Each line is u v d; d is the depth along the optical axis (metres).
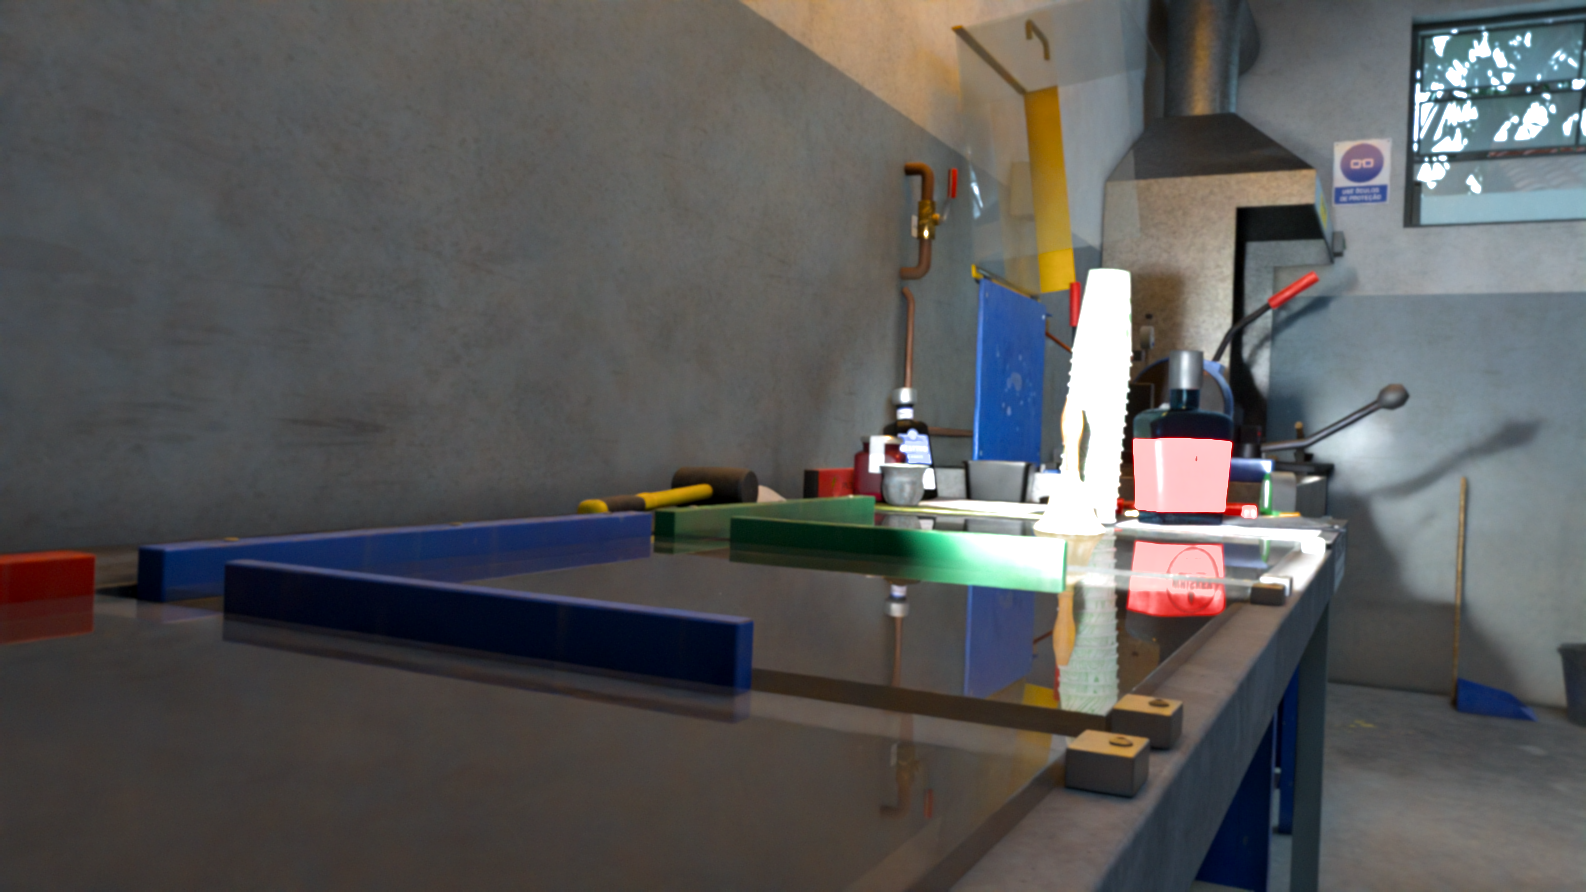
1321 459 4.661
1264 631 0.747
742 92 1.731
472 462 1.255
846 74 2.045
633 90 1.488
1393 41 4.559
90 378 0.886
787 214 1.871
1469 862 2.628
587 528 1.059
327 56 1.067
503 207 1.283
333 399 1.088
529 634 0.554
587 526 1.059
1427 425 4.499
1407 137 4.624
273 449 1.032
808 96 1.920
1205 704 0.526
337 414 1.093
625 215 1.483
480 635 0.567
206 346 0.970
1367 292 4.593
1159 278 3.721
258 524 1.021
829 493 1.795
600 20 1.423
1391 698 4.384
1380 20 4.579
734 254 1.728
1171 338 3.703
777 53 1.821
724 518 1.275
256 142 1.005
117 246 0.900
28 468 0.848
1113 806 0.372
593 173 1.422
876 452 1.773
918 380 2.406
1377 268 4.578
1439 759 3.520
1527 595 4.351
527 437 1.333
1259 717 0.687
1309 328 4.684
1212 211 3.652
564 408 1.390
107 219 0.892
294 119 1.038
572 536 1.040
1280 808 2.778
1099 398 1.579
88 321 0.883
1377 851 2.678
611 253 1.460
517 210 1.303
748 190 1.757
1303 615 0.999
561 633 0.546
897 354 2.301
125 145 0.903
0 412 0.829
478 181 1.247
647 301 1.534
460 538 0.915
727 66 1.690
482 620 0.566
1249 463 1.996
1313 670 1.858
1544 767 3.472
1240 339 4.776
